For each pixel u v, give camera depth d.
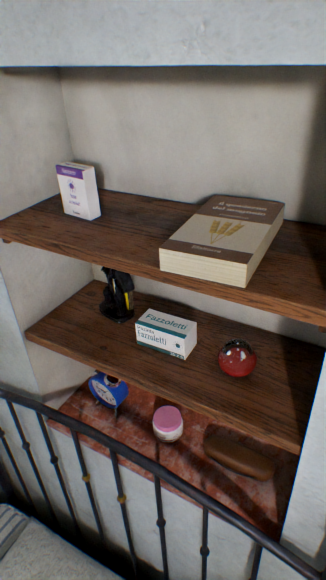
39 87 0.739
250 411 0.652
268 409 0.654
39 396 0.969
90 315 0.894
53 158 0.812
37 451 1.170
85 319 0.882
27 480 1.370
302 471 0.614
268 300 0.492
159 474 0.767
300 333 0.790
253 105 0.620
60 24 0.440
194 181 0.740
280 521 0.775
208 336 0.815
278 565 0.796
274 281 0.517
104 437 0.825
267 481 0.844
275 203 0.649
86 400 1.052
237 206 0.645
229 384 0.703
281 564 0.788
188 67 0.641
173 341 0.747
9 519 1.310
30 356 0.898
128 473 0.934
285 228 0.649
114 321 0.869
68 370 1.035
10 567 1.070
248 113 0.629
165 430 0.913
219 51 0.371
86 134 0.811
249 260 0.495
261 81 0.597
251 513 0.790
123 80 0.710
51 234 0.670
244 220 0.598
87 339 0.824
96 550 1.369
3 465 1.425
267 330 0.829
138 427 0.973
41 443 1.122
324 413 0.532
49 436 1.067
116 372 0.750
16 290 0.814
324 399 0.519
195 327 0.768
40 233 0.675
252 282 0.518
